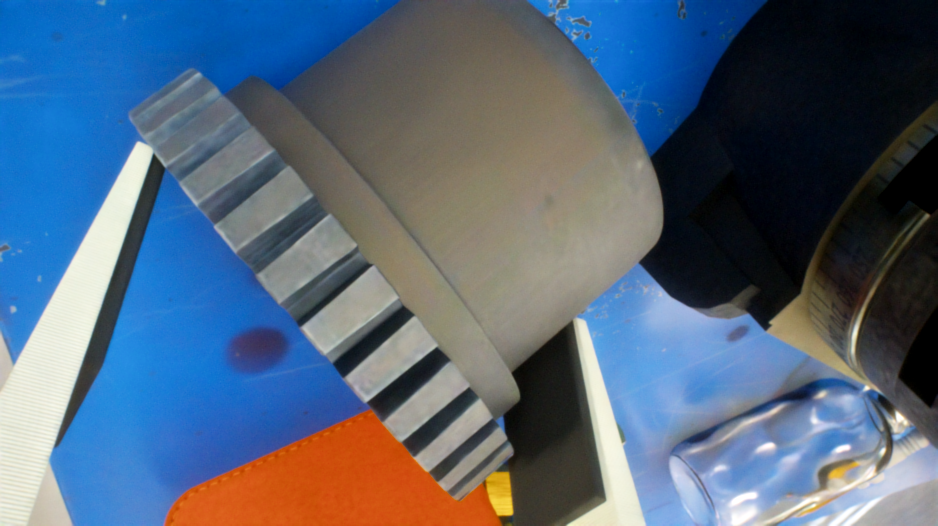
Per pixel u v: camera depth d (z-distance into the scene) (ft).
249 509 0.637
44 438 0.220
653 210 0.366
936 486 10.412
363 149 0.319
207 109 0.303
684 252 0.558
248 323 0.565
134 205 0.290
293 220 0.286
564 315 0.374
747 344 0.858
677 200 0.576
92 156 0.438
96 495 0.625
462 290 0.325
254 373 0.601
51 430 0.223
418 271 0.302
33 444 0.217
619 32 0.518
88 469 0.602
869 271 0.451
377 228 0.299
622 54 0.531
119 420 0.580
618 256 0.370
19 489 0.208
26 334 0.500
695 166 0.574
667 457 0.970
